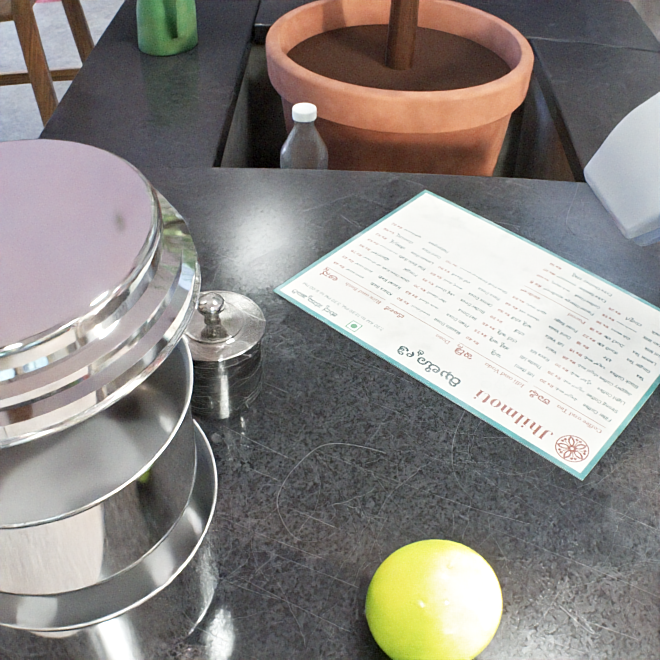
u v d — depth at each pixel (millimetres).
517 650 489
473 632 439
